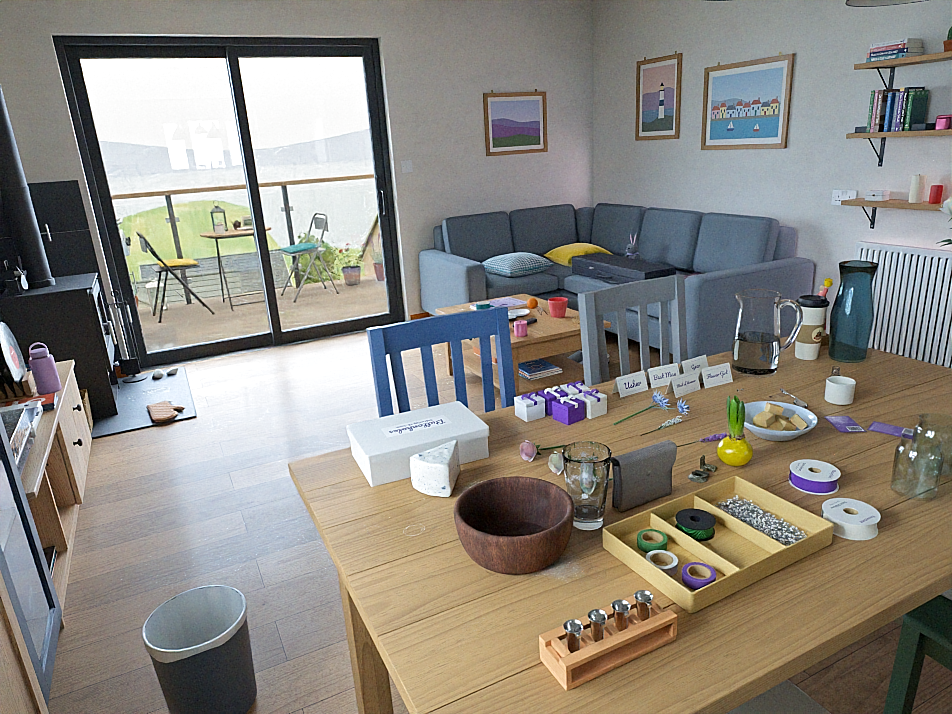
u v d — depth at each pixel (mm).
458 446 1295
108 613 2124
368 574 1016
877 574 946
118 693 1801
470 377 4040
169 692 1610
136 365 4290
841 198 3697
